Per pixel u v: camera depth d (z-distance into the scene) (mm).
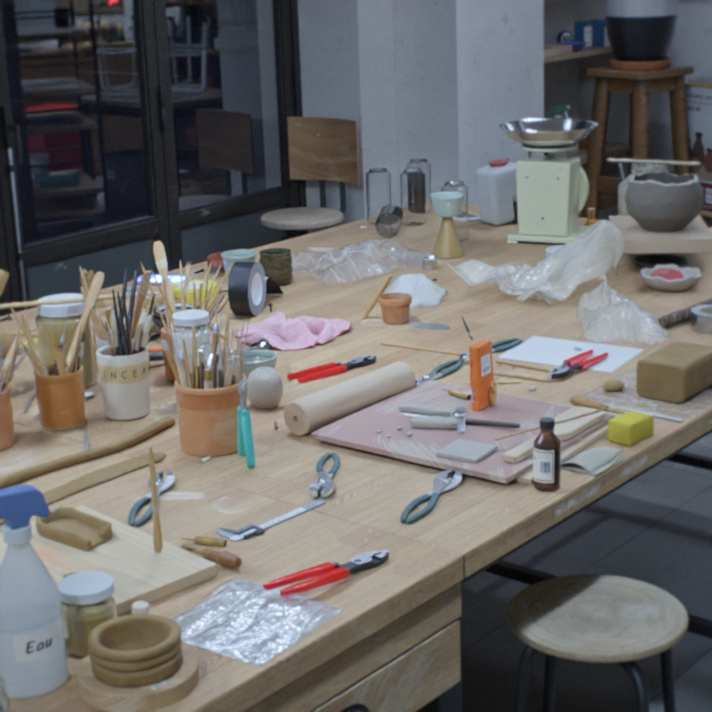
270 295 3584
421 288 3448
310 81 5866
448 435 2500
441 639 2084
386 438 2497
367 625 1921
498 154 5967
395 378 2730
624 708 3187
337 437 2510
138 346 2666
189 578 2000
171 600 1964
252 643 1837
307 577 1993
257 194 5818
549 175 3976
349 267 3849
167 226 5458
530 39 6019
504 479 2303
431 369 2943
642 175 3752
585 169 7173
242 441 2480
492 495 2285
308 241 4186
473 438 2481
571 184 3980
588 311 3316
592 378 2848
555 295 3393
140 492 2349
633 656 2301
